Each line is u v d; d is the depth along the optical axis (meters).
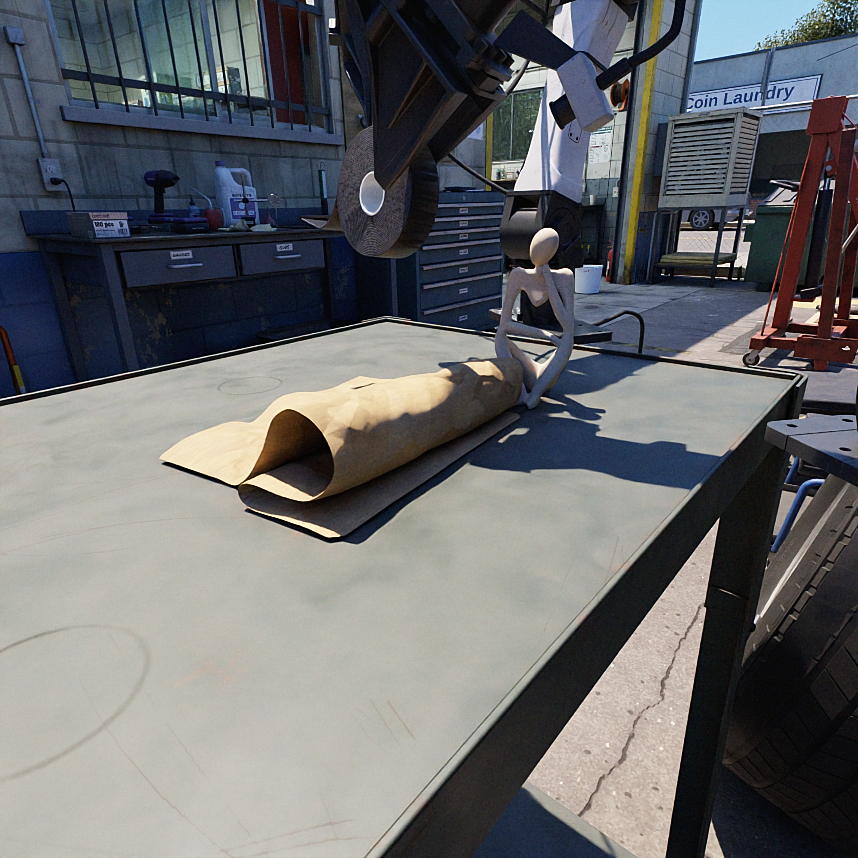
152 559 0.271
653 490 0.325
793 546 1.240
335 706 0.190
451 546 0.276
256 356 0.630
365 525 0.295
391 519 0.300
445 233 3.517
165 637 0.222
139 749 0.178
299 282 3.461
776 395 0.475
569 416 0.439
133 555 0.275
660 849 0.974
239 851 0.150
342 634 0.221
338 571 0.259
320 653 0.212
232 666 0.207
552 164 0.647
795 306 5.502
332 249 3.594
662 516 0.299
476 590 0.244
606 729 1.186
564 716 0.225
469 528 0.291
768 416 0.427
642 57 0.325
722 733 0.618
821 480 1.472
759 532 0.573
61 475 0.358
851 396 1.897
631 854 0.801
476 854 0.803
